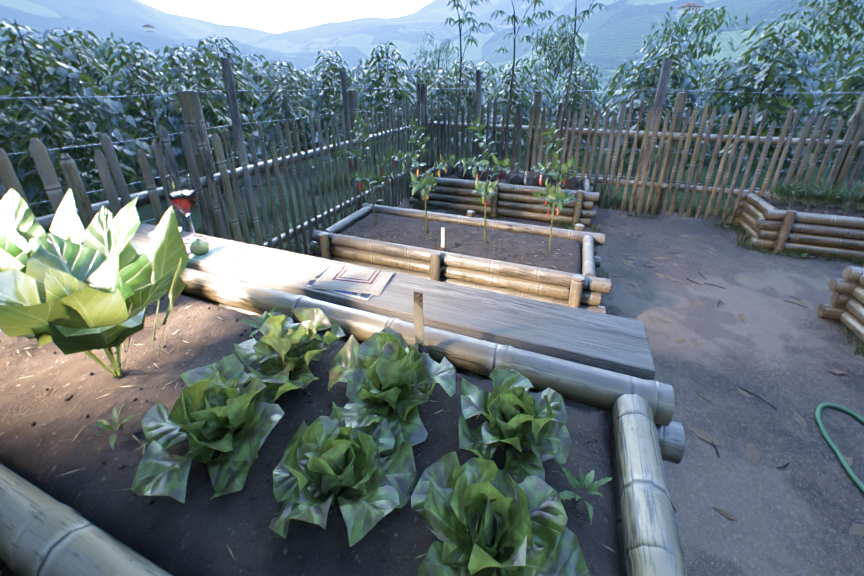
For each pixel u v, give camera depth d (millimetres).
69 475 629
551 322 947
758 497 1342
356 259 2661
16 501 548
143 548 548
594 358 831
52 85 3118
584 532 546
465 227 2918
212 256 1291
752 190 3675
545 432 654
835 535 1230
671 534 513
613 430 718
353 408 678
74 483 621
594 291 2117
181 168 4577
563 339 885
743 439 1559
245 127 6046
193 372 719
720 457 1484
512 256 2441
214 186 2050
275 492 544
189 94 1934
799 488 1372
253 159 2282
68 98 3245
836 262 3083
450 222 3066
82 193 1497
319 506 512
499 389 699
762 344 2120
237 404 614
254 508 581
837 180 3472
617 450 671
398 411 677
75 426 710
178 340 945
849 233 3049
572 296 2081
